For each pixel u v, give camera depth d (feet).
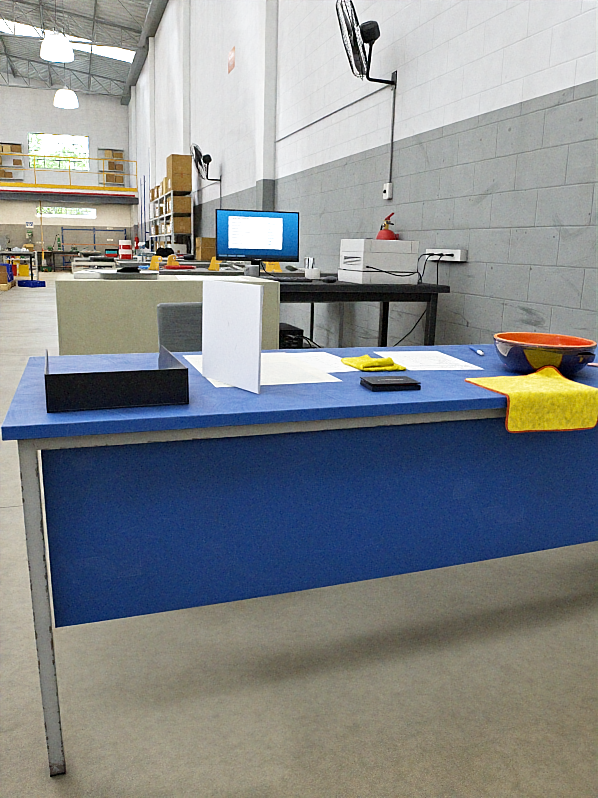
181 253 40.791
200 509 4.021
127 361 5.321
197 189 40.212
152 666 5.153
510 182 11.444
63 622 3.885
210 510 4.046
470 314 12.876
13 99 80.766
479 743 4.407
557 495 5.028
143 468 3.835
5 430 3.340
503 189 11.646
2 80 79.830
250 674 5.098
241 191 29.760
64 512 3.733
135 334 8.246
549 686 5.022
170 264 18.305
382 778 4.088
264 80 23.801
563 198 10.208
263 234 13.107
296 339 12.400
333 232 19.457
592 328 9.786
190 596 4.138
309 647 5.478
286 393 4.299
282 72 23.252
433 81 13.657
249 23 27.112
